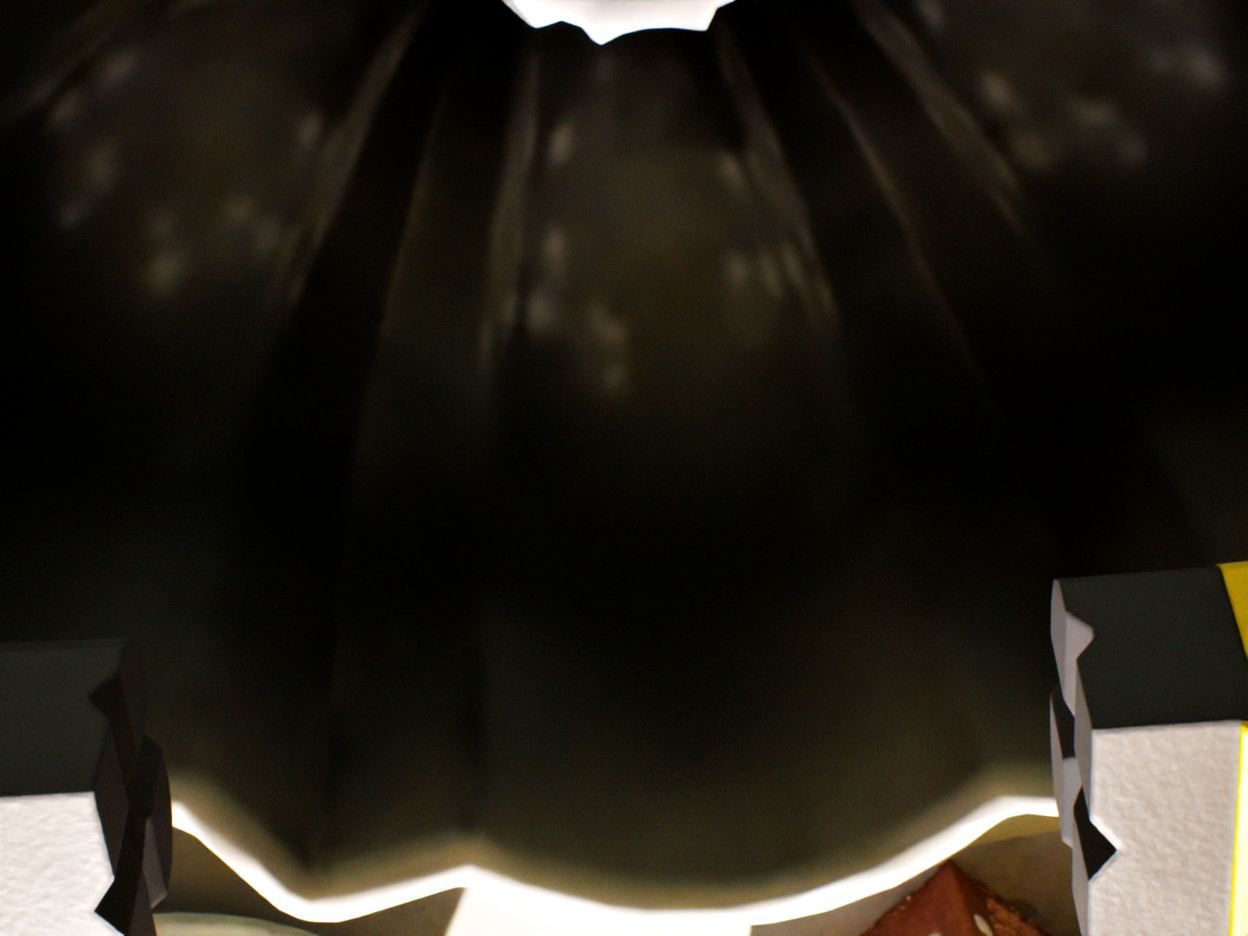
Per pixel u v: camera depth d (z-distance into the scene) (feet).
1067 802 0.588
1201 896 0.554
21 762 0.553
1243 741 0.530
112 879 0.556
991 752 1.126
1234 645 0.548
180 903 1.531
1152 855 0.549
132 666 0.587
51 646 0.585
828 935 1.558
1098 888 0.554
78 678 0.573
